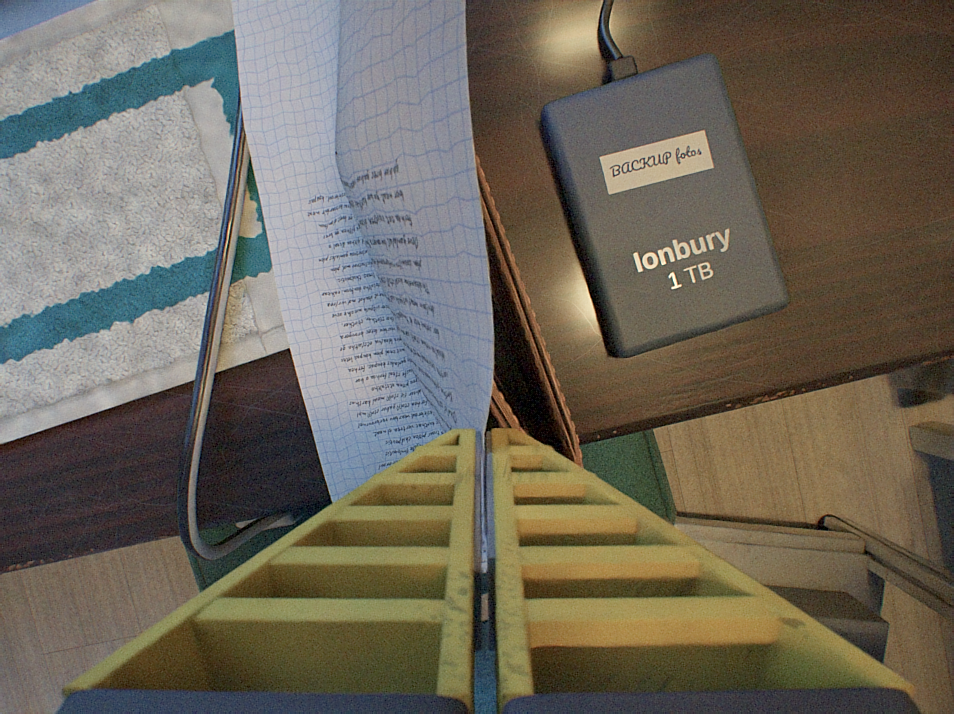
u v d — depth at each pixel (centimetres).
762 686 7.4
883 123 26.8
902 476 101.6
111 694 5.9
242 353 27.7
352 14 14.0
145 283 27.7
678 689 7.4
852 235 27.1
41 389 28.1
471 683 6.4
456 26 10.0
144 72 27.3
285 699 5.9
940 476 101.4
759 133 27.0
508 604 7.2
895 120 26.8
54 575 107.1
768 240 25.8
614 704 5.8
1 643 108.1
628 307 26.1
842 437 101.6
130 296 27.8
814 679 6.7
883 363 27.3
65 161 27.6
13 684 108.4
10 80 27.5
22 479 28.8
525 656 6.4
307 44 24.9
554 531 9.1
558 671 7.3
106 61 27.3
